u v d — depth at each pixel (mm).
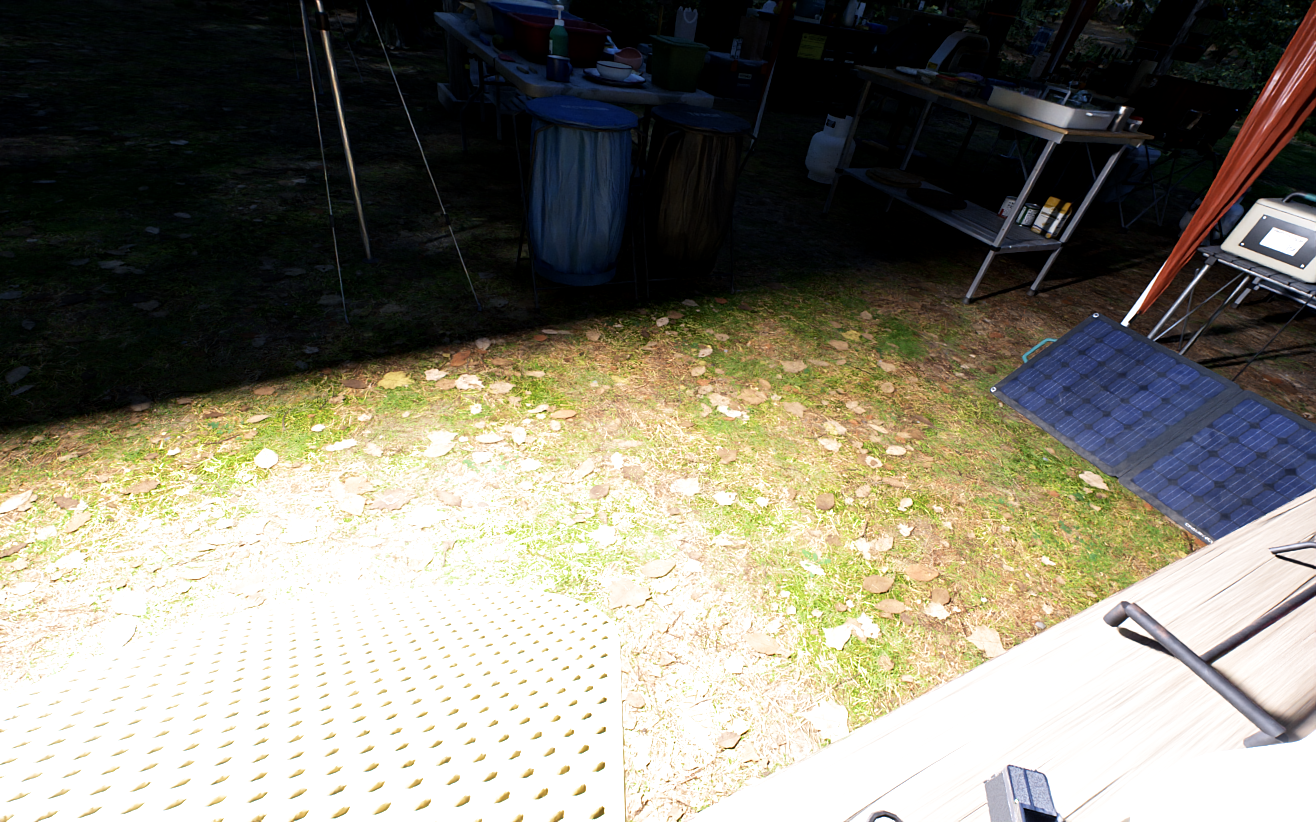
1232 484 1787
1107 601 517
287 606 135
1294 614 538
